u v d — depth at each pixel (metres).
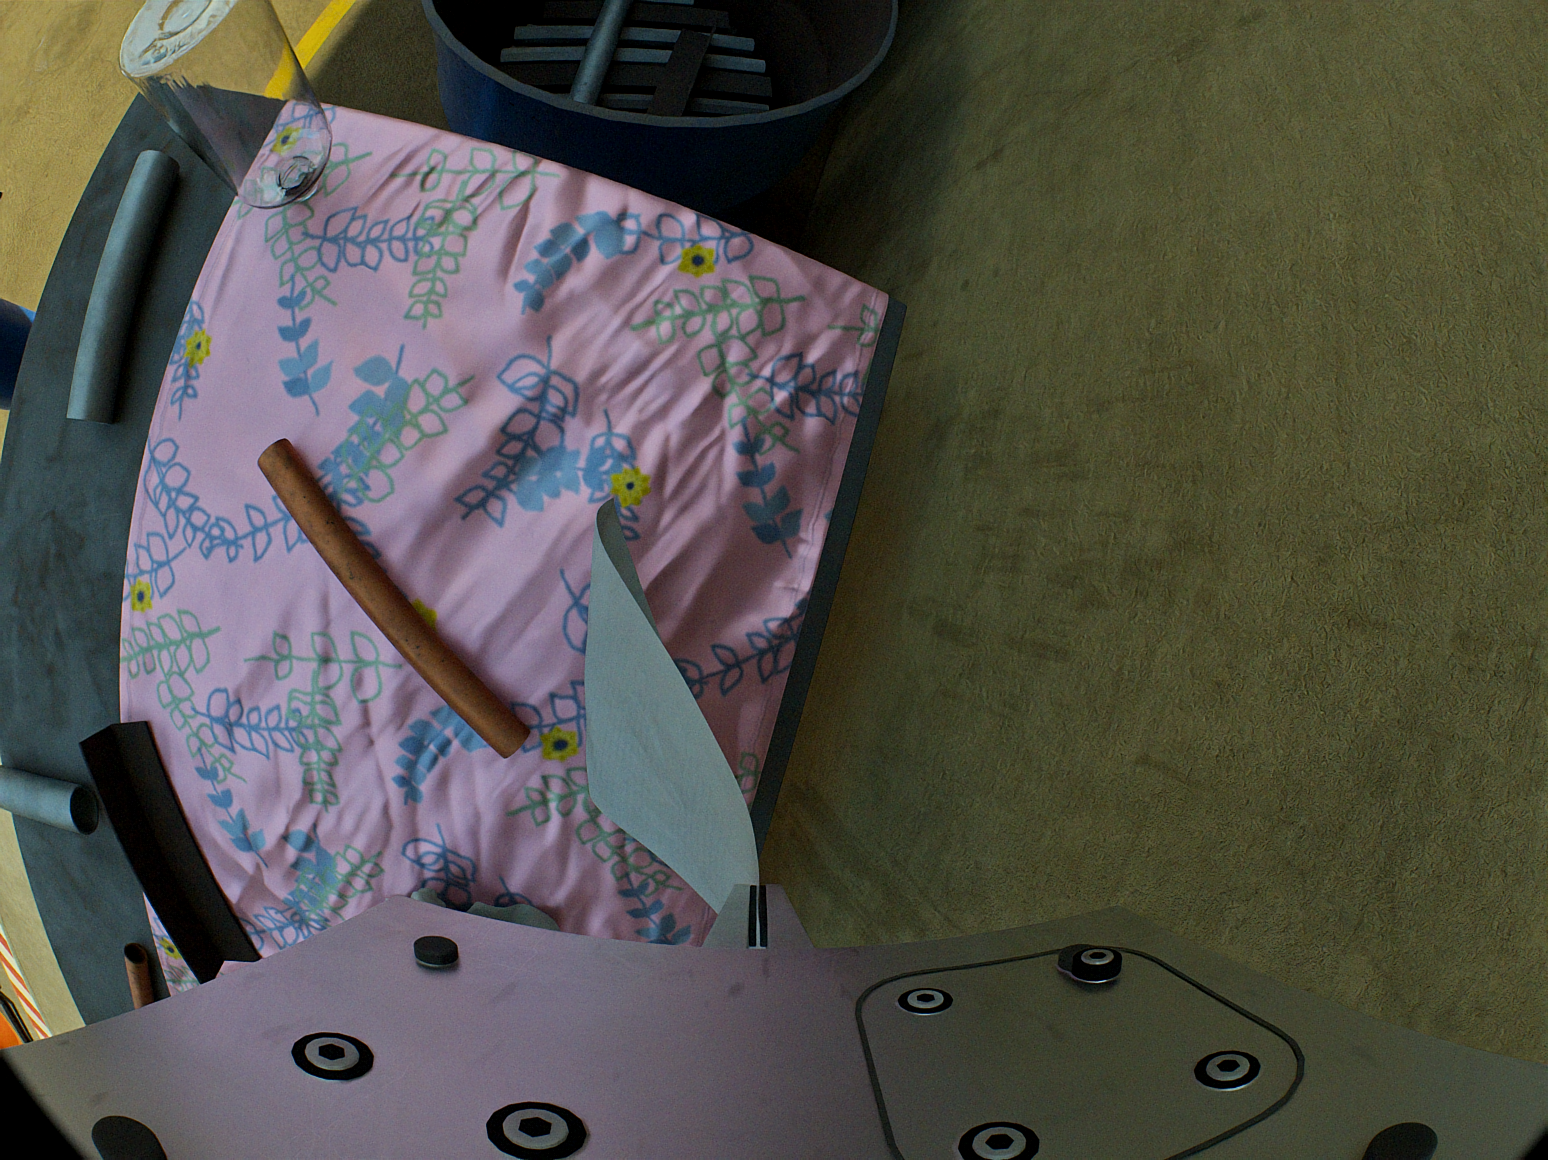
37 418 0.148
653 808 0.247
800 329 0.343
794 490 0.342
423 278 0.262
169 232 0.191
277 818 0.220
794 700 0.343
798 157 0.573
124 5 0.361
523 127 0.383
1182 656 0.205
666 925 0.309
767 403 0.336
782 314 0.339
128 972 0.123
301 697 0.234
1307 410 0.176
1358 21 0.137
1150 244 0.273
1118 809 0.206
